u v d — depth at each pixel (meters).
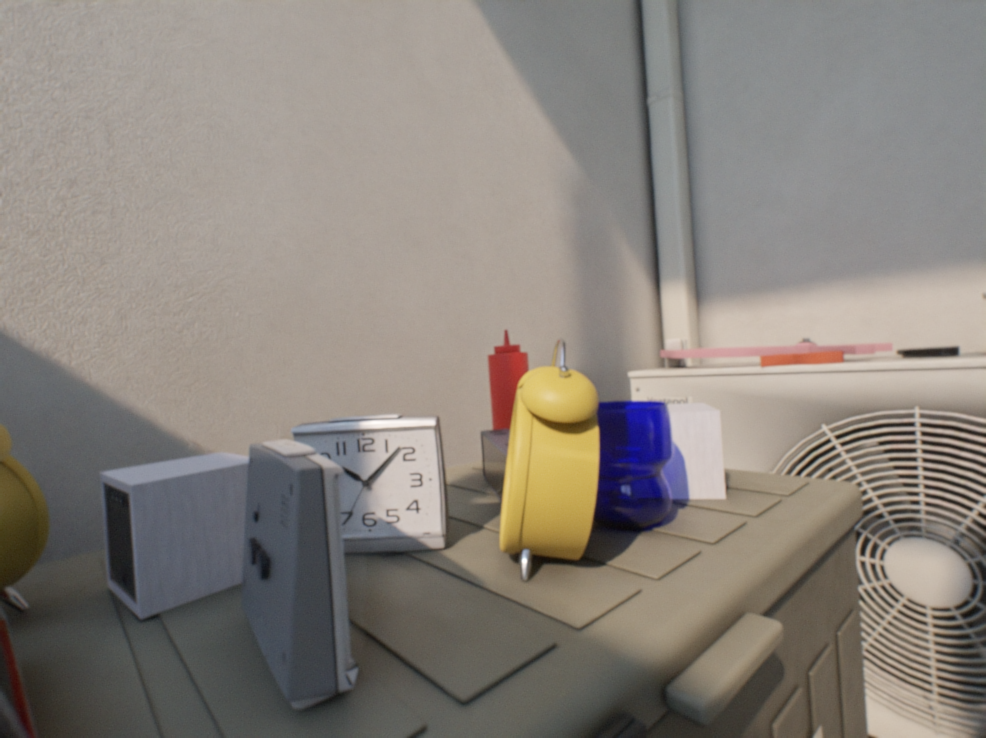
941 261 0.957
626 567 0.345
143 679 0.256
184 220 0.612
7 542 0.313
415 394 0.821
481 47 0.952
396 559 0.395
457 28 0.914
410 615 0.298
